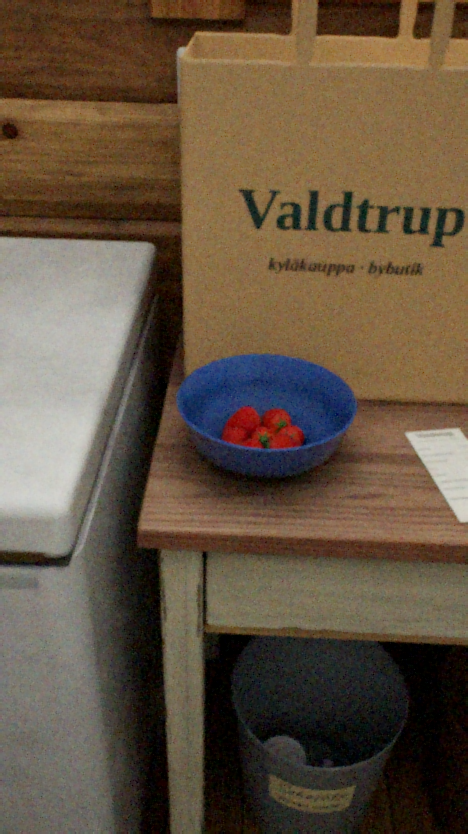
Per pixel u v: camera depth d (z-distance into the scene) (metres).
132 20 0.900
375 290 0.773
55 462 0.575
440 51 0.648
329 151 0.698
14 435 0.603
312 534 0.663
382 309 0.784
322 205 0.727
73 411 0.634
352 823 1.136
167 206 1.026
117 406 0.732
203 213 0.736
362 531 0.667
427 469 0.743
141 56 0.921
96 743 0.718
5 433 0.606
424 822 1.220
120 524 0.769
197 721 0.852
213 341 0.815
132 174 1.003
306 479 0.728
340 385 0.751
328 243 0.747
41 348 0.725
